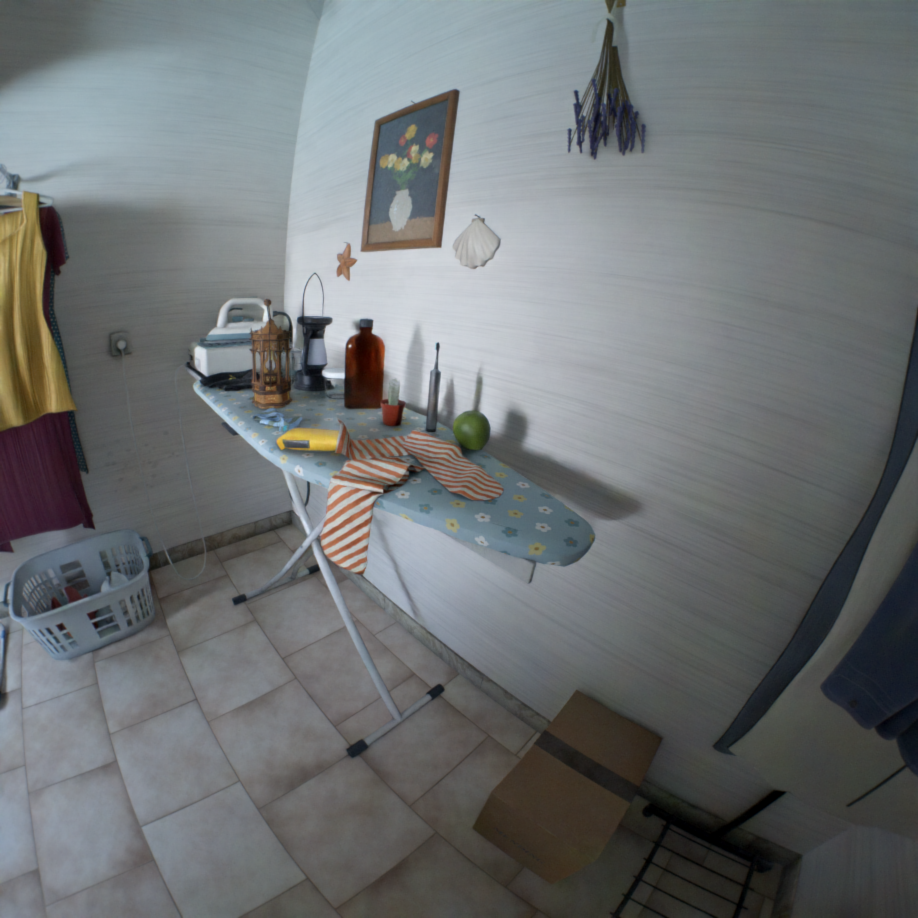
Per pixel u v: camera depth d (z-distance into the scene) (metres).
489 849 0.671
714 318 0.536
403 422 0.847
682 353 0.588
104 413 1.123
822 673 0.322
